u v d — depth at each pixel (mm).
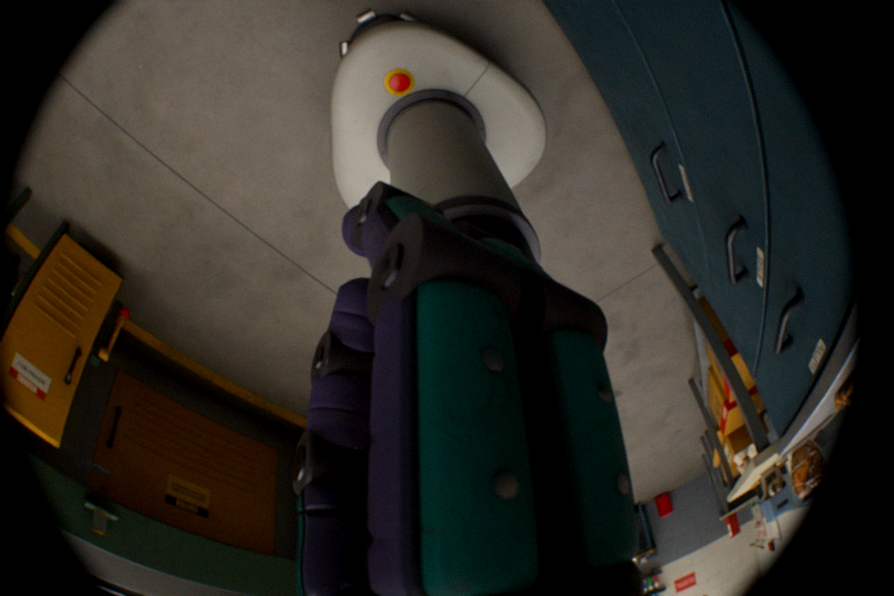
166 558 719
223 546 900
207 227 1010
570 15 541
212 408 1584
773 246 356
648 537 4264
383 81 574
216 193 941
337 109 602
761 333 538
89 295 848
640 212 1122
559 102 864
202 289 1167
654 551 4435
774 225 328
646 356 1726
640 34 370
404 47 534
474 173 413
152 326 1257
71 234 908
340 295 85
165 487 1167
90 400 1060
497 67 582
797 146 200
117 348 1283
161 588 1106
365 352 82
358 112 608
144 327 1255
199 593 1256
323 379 77
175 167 860
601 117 893
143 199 901
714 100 313
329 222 1059
